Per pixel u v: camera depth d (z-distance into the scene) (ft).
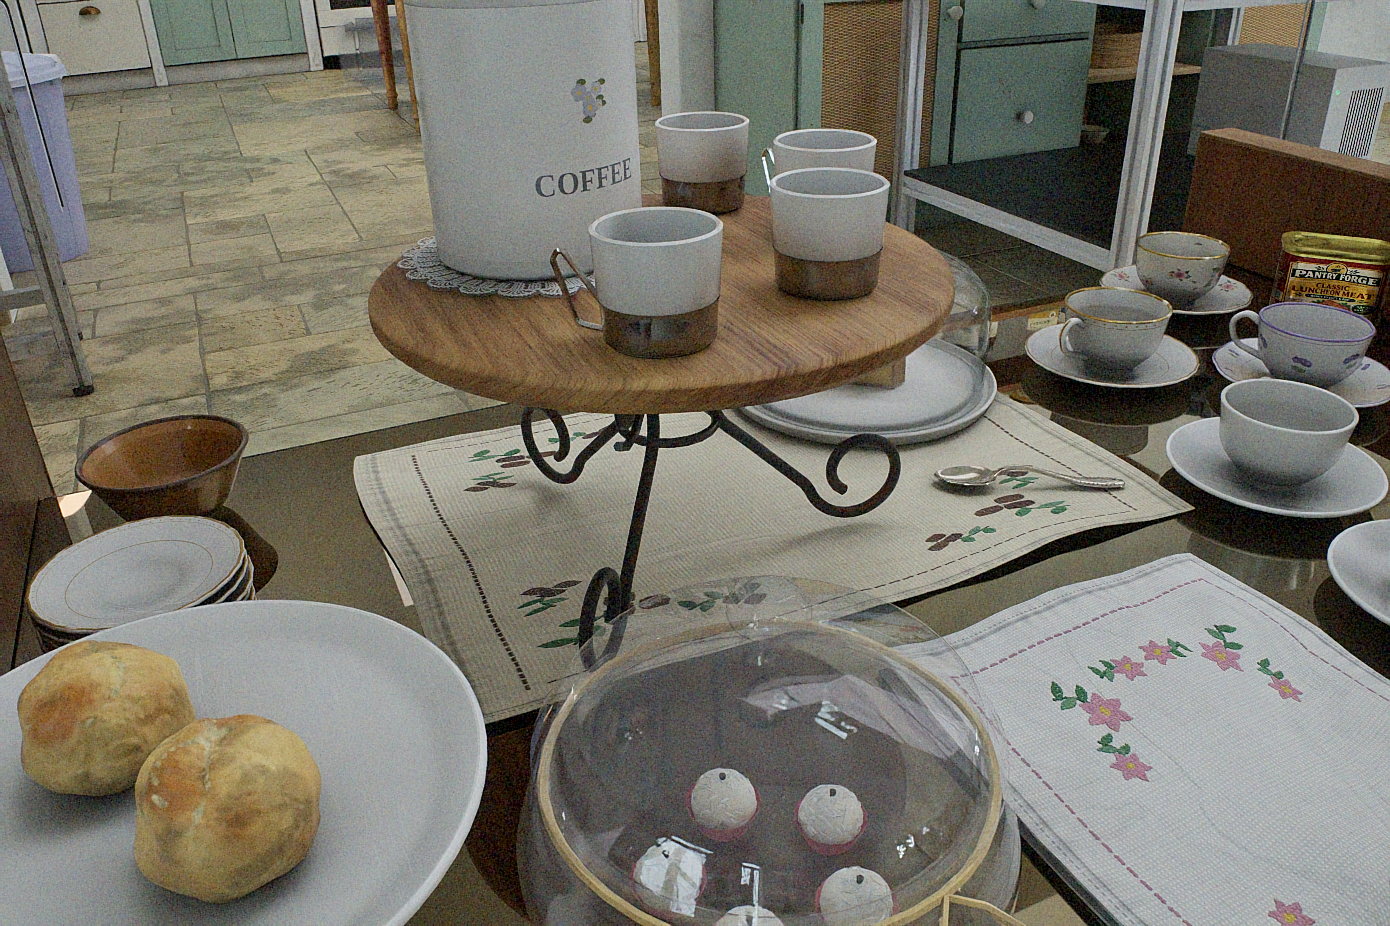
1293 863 1.541
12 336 8.329
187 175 12.926
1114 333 2.984
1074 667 1.952
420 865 1.033
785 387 1.634
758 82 9.392
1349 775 1.700
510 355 1.696
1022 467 2.562
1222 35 10.011
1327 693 1.873
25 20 17.821
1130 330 2.966
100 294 9.145
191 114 16.559
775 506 2.534
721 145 2.279
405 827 1.097
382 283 2.018
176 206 11.658
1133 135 6.747
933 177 8.788
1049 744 1.789
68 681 1.102
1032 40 9.645
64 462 6.436
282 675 1.314
